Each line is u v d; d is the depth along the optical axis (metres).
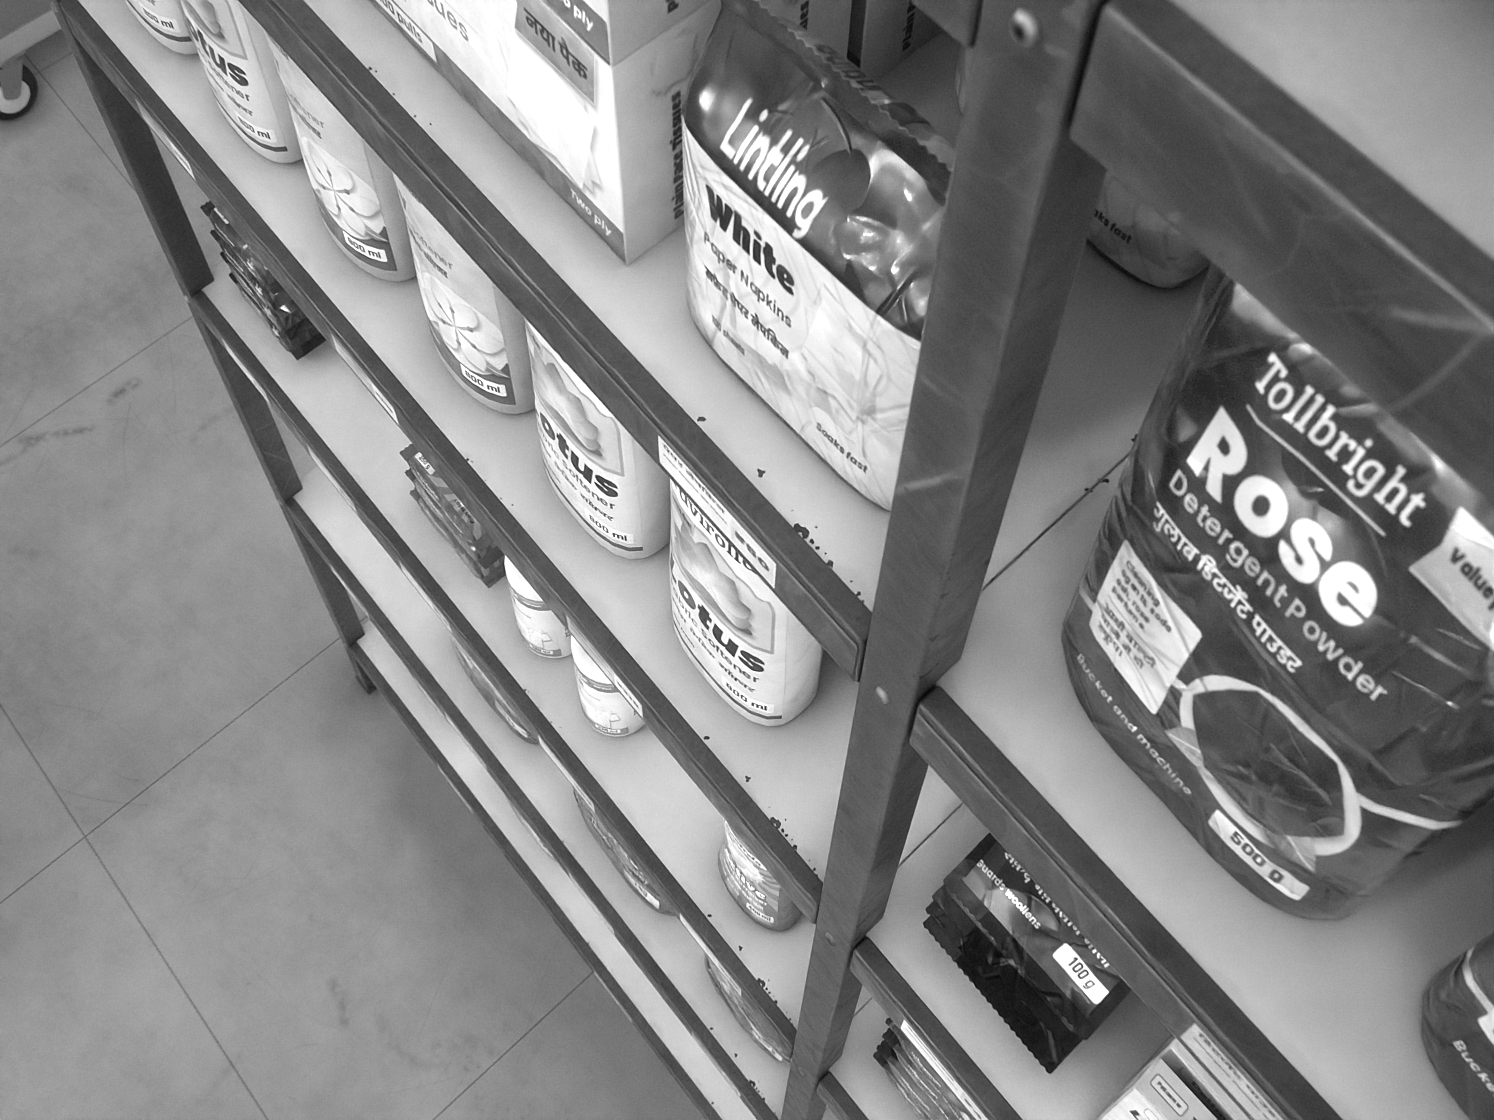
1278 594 0.454
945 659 0.580
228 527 2.351
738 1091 1.526
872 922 0.864
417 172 0.711
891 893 0.885
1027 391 0.439
